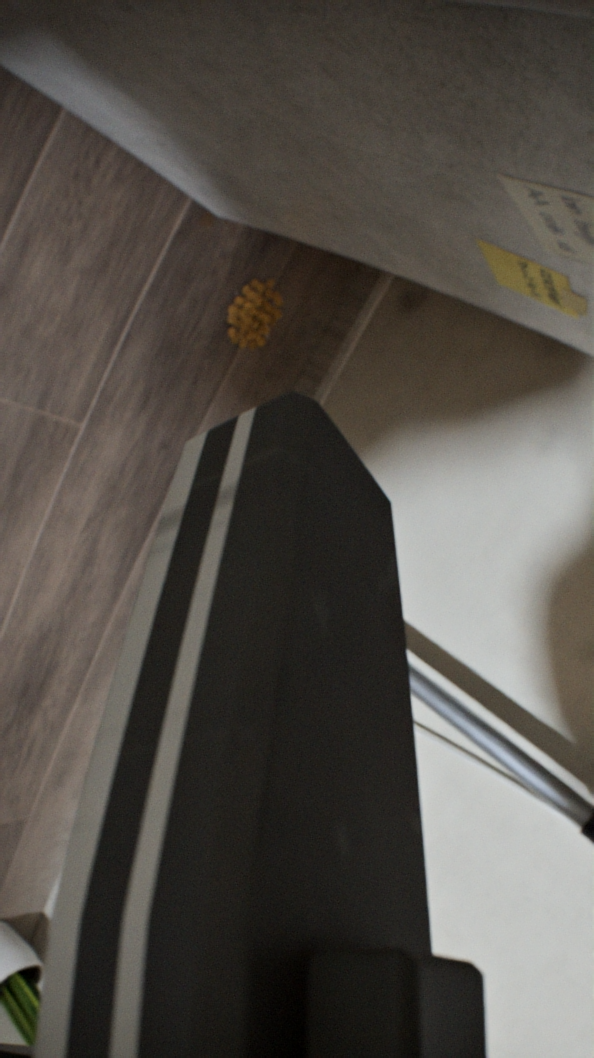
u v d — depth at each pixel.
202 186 0.616
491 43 0.203
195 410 0.951
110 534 0.981
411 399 0.963
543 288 0.428
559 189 0.286
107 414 0.850
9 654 0.975
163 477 0.987
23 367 0.725
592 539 0.833
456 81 0.240
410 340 0.959
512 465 0.886
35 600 0.952
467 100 0.251
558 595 0.860
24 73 0.469
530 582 0.880
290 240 0.869
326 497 0.060
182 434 0.962
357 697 0.056
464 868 0.940
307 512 0.055
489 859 0.920
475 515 0.918
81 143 0.602
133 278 0.750
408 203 0.408
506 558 0.896
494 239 0.393
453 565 0.938
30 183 0.596
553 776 0.771
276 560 0.051
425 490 0.957
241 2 0.247
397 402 0.975
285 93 0.327
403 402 0.970
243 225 0.804
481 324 0.899
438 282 0.552
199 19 0.278
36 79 0.475
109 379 0.818
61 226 0.649
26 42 0.394
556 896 0.869
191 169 0.571
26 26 0.363
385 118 0.304
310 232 0.603
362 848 0.051
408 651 0.980
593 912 0.843
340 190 0.447
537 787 0.773
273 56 0.289
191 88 0.375
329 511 0.060
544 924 0.878
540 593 0.873
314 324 1.003
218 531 0.056
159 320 0.814
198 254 0.789
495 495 0.901
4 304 0.662
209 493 0.060
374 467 1.000
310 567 0.054
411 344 0.959
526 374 0.868
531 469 0.872
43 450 0.814
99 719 1.219
